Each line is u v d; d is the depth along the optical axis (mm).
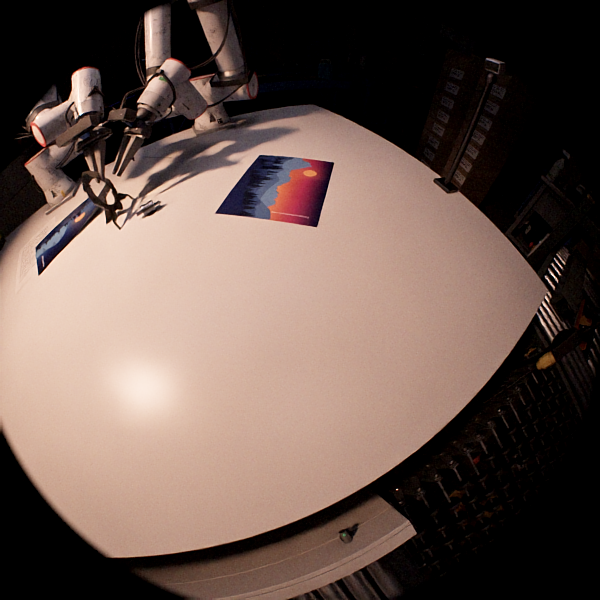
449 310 325
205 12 273
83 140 323
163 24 264
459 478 348
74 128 267
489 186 1567
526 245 1393
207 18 293
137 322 322
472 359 281
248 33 2791
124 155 374
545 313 511
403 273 362
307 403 267
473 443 888
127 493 189
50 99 309
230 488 210
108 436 228
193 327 319
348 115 2808
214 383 279
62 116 276
